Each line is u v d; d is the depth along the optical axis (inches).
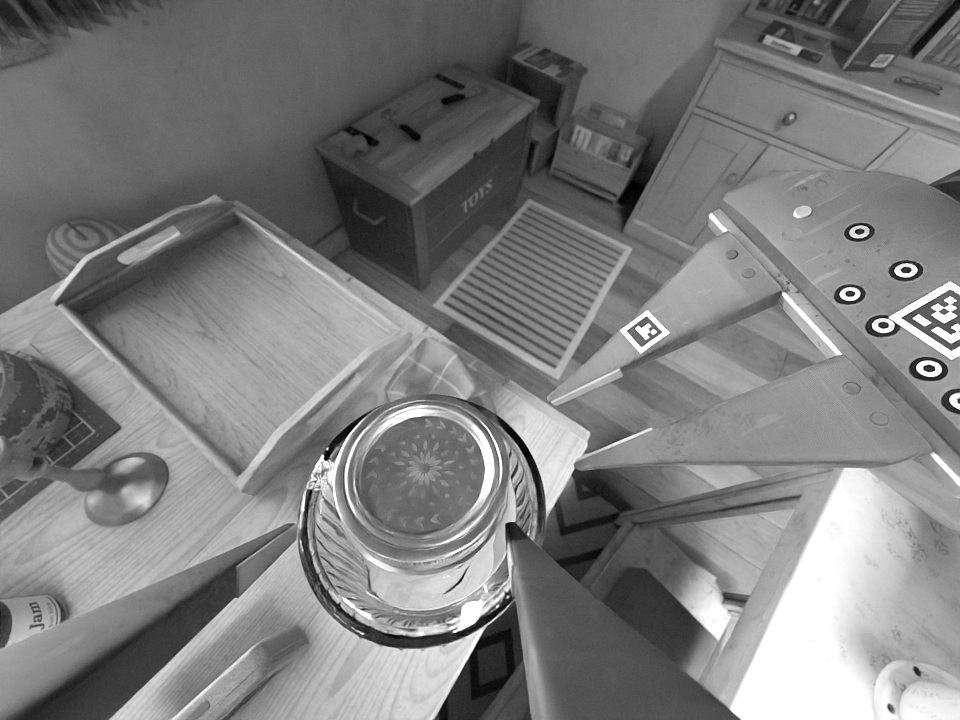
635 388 56.94
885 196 5.56
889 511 18.87
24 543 16.97
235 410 20.27
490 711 33.59
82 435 19.30
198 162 40.67
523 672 35.03
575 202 76.98
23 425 17.20
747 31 47.08
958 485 4.60
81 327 20.79
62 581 16.40
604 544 45.85
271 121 44.63
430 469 6.19
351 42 47.48
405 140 51.85
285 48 41.63
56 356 21.36
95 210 35.75
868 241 5.46
